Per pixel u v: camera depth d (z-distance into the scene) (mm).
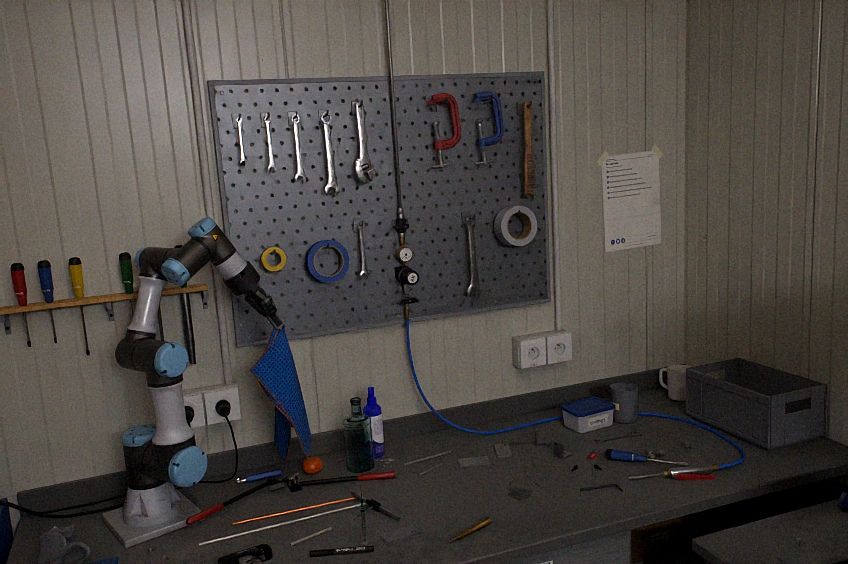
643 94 2355
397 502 1825
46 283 1794
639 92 2349
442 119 2113
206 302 1975
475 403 2295
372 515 1769
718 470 1896
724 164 2286
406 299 2103
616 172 2361
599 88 2297
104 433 1938
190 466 1681
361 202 2066
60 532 1678
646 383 2500
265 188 1970
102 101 1825
